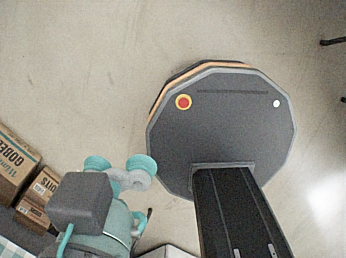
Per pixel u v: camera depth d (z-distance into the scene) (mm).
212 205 505
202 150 638
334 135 914
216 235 419
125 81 782
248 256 361
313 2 602
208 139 618
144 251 1420
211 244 406
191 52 729
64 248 82
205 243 421
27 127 878
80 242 92
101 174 114
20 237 981
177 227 1248
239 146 633
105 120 865
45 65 735
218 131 605
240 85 534
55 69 746
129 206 1141
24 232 1027
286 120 587
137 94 810
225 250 382
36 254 993
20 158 840
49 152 952
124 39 702
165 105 563
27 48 693
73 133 897
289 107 565
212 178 603
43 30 663
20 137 907
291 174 1040
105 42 704
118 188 167
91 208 90
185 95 547
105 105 831
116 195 157
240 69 514
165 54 733
